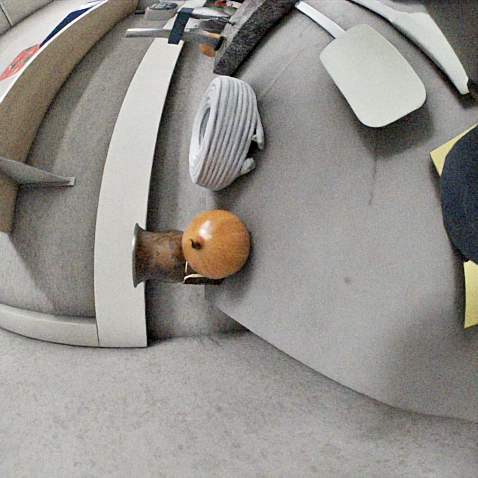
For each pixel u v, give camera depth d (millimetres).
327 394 194
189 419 161
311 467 80
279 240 170
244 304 226
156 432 131
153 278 255
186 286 422
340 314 106
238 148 202
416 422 67
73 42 154
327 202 121
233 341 397
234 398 206
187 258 195
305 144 138
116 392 183
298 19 108
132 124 335
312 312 129
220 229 181
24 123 184
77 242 327
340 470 62
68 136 309
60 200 310
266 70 185
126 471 61
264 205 194
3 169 158
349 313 100
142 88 340
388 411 119
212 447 121
